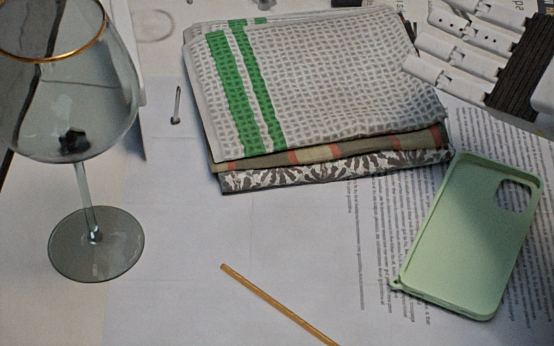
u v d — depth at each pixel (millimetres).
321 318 720
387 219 783
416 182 809
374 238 770
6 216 774
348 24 893
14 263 745
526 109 629
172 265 747
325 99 827
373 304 730
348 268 750
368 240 768
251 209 785
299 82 840
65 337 704
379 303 730
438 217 778
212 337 707
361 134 803
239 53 861
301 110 818
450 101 872
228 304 726
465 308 713
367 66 855
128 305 723
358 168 800
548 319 726
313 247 762
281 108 819
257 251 758
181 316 718
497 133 848
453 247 759
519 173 805
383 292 737
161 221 775
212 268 747
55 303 723
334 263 753
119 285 734
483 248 759
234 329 712
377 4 947
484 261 751
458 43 924
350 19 900
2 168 806
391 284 732
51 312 718
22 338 703
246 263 751
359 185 805
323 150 796
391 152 803
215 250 758
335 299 732
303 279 742
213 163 791
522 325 721
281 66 852
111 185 798
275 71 848
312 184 804
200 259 752
